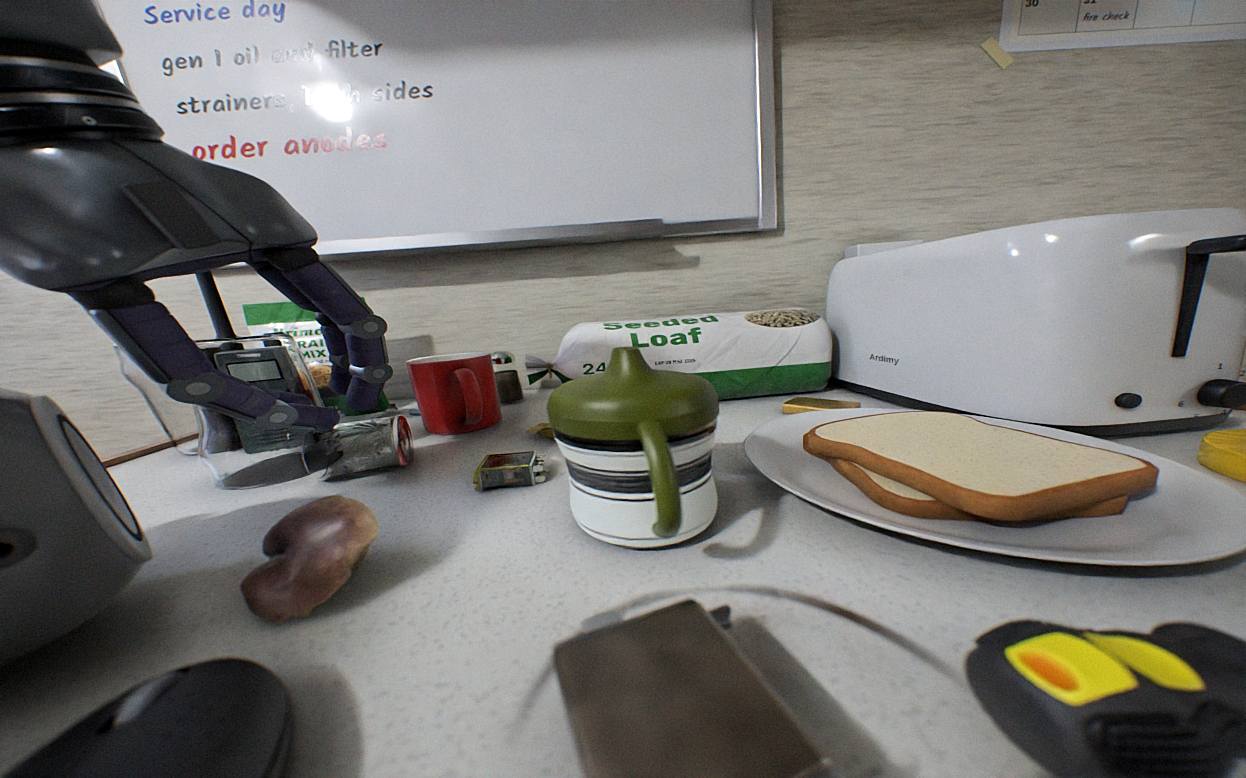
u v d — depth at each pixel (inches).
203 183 7.01
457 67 18.72
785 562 6.54
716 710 3.36
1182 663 3.44
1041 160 20.87
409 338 22.29
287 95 18.82
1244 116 20.60
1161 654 3.54
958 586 5.75
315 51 18.41
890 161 20.69
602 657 3.95
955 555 6.41
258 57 18.41
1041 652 3.58
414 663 5.11
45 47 5.65
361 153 19.50
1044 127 20.48
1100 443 8.90
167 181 6.14
